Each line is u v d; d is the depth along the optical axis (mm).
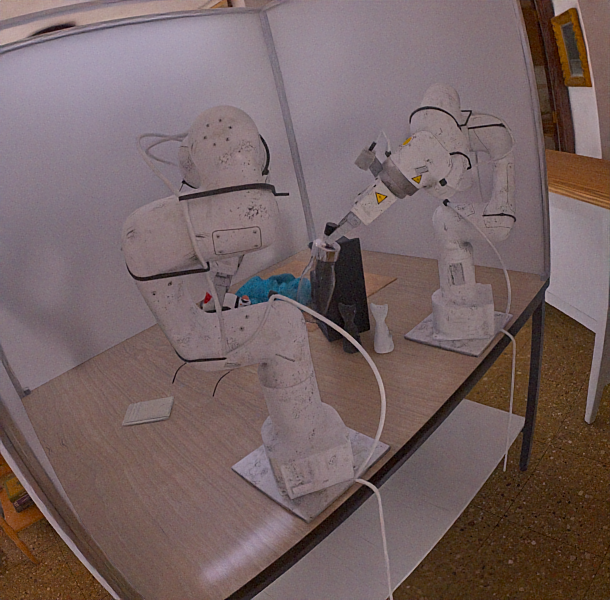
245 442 808
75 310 1230
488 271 1247
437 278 1280
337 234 814
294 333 598
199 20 1299
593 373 1418
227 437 831
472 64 1024
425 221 1383
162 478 752
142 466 791
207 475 742
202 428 872
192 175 576
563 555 1041
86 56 1089
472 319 919
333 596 954
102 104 1163
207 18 1316
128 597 407
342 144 1492
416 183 732
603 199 1164
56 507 347
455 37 1017
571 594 908
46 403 1079
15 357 1120
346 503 636
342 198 1604
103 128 1183
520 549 1125
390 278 1342
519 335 2208
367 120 1370
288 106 1590
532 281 1126
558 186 1382
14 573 1337
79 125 1132
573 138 2621
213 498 688
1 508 1639
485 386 1916
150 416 933
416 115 767
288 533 595
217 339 591
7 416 308
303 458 622
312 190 1699
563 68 2354
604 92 1982
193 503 683
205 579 537
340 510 629
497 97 1020
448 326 951
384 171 748
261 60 1495
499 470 1455
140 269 460
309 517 606
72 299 1219
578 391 1686
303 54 1422
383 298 1238
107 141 1201
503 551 1142
